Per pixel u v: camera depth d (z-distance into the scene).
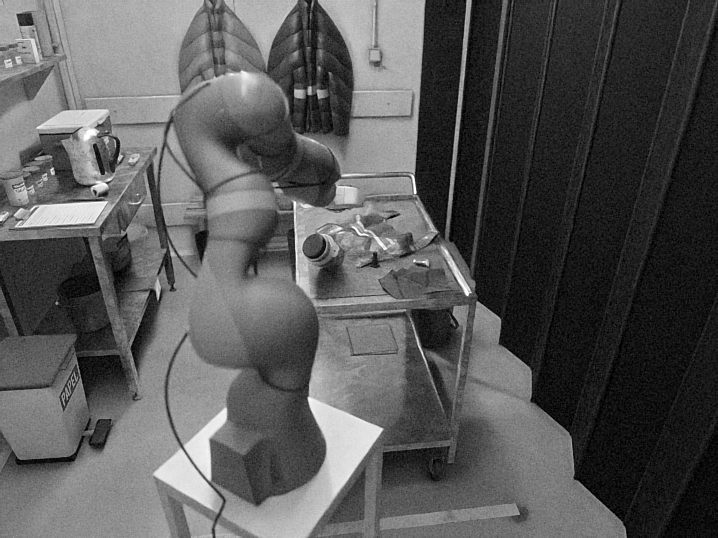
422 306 1.620
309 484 1.120
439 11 3.140
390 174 2.350
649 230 1.573
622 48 1.655
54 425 2.011
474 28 3.163
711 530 1.403
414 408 2.097
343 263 1.837
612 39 1.673
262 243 1.001
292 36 3.004
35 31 2.364
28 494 1.999
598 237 1.913
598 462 1.944
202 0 2.966
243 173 0.988
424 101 3.397
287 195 1.377
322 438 1.189
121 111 3.190
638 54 1.614
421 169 3.623
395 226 2.100
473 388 2.545
